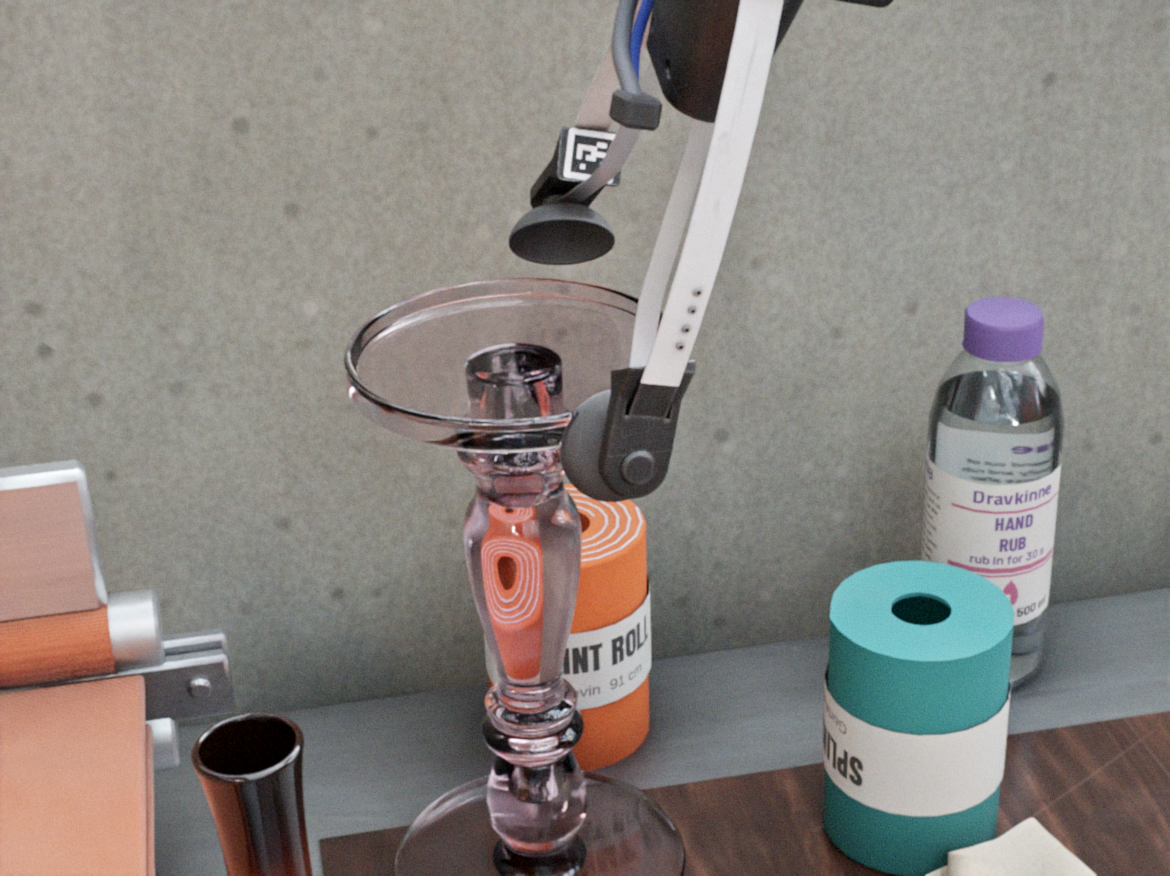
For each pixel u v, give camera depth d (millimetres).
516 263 901
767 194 910
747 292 931
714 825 854
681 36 605
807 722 918
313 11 830
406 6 837
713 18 591
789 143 900
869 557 1015
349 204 872
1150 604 996
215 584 947
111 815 693
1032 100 915
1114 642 967
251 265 876
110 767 717
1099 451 1013
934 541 908
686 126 887
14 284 859
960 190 929
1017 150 925
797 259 928
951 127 913
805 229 922
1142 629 977
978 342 862
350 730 923
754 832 849
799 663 960
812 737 908
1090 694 931
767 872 826
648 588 894
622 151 695
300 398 911
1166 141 938
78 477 736
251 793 587
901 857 815
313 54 838
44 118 829
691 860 834
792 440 974
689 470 970
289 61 838
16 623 757
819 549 1007
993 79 906
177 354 889
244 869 605
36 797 703
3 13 806
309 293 888
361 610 970
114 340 880
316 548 949
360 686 990
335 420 920
